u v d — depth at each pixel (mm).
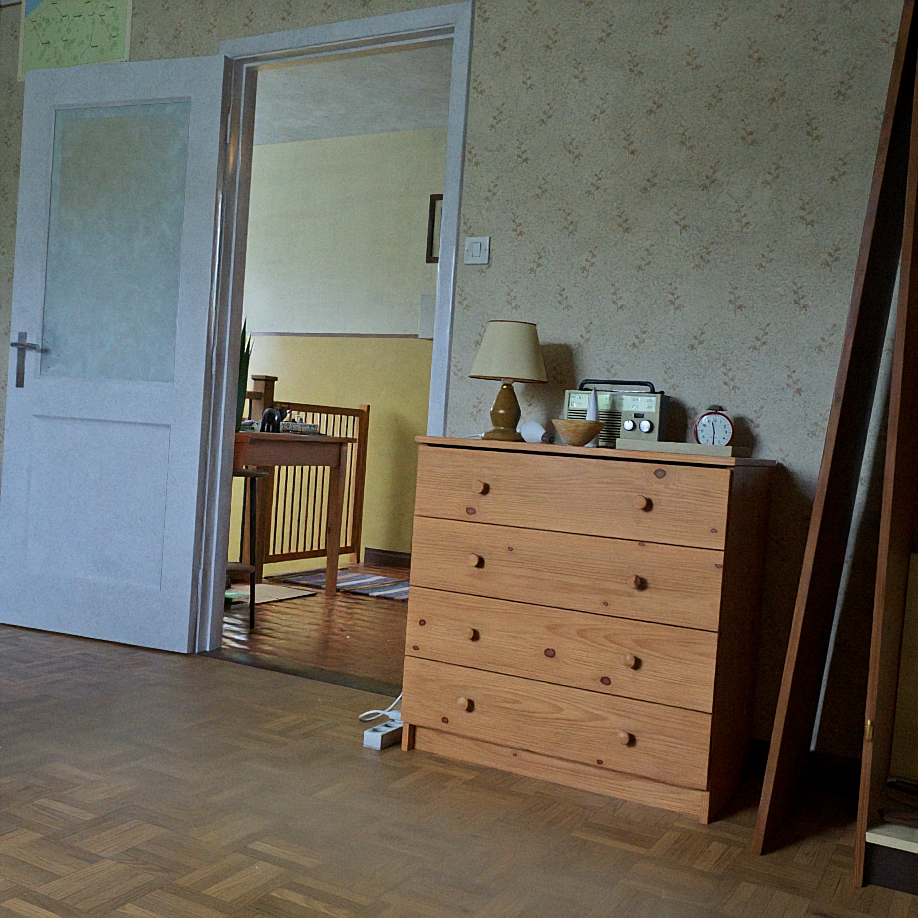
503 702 2417
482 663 2445
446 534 2497
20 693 2844
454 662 2482
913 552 2379
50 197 3646
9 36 3969
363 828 2055
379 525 6116
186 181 3426
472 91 2985
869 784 1926
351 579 5359
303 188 6419
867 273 1985
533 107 2890
